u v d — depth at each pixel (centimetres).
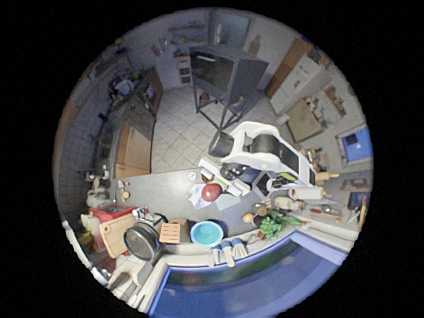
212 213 53.8
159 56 70.8
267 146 10.9
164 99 167.4
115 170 56.4
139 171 98.6
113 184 48.9
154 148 143.9
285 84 111.2
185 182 55.9
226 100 80.1
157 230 35.1
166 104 164.3
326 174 29.9
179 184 55.4
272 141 10.8
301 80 67.5
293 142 176.5
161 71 110.8
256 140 12.7
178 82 159.3
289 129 181.6
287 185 23.9
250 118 172.9
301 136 144.2
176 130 153.3
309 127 114.1
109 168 50.6
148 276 15.8
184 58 94.9
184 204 53.4
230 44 102.9
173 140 149.3
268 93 187.5
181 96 171.6
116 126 58.1
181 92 174.7
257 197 57.8
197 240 42.1
